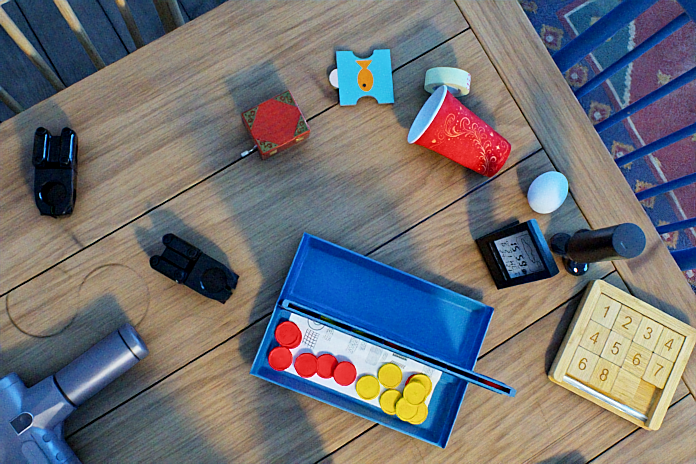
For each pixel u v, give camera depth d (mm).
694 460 954
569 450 939
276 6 953
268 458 902
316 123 944
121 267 905
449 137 896
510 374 940
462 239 950
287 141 900
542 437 937
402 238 943
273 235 926
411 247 943
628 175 1766
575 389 938
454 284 944
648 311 944
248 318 914
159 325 903
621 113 1150
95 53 1045
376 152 949
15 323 886
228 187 926
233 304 914
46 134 877
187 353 903
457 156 913
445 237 948
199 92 933
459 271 946
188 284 880
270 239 925
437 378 921
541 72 981
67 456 839
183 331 905
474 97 968
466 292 944
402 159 951
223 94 936
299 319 910
